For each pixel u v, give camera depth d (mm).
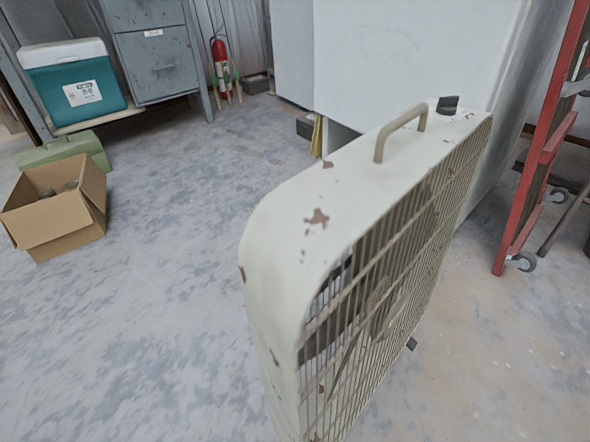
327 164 321
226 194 1286
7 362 736
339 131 1372
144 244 1057
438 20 680
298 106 2158
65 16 1729
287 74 2045
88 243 1075
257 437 590
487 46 613
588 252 902
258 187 1319
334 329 429
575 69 688
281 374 293
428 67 739
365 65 913
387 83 864
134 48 1518
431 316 780
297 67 1912
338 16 941
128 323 807
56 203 954
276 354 278
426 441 572
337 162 323
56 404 655
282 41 1960
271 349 290
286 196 277
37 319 831
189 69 1753
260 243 259
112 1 1383
